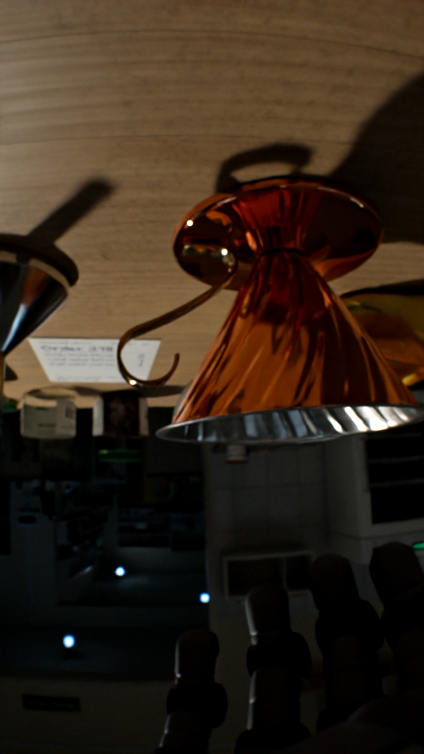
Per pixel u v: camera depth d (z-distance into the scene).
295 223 0.189
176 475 4.187
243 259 0.213
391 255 0.226
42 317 0.232
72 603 6.439
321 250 0.208
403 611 0.095
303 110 0.130
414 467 2.352
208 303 0.288
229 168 0.159
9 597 6.227
